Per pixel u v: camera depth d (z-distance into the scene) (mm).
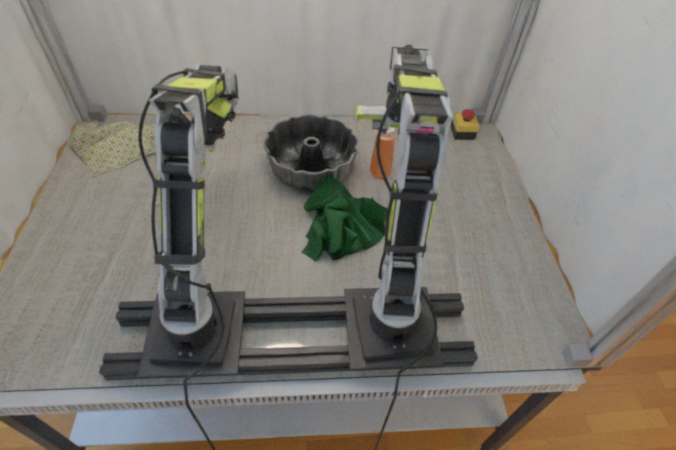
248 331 968
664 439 1607
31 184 1172
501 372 941
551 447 1569
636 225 865
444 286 1070
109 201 1188
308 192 1249
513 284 1084
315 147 1230
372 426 1362
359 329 917
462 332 993
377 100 1459
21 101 1124
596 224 985
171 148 751
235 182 1259
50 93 1252
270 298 977
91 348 924
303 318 978
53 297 996
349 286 1056
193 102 739
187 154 762
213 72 900
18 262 1050
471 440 1571
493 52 1350
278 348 903
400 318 855
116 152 1300
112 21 1213
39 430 1098
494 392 949
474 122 1410
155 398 869
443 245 1151
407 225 811
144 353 875
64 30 1222
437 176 706
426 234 784
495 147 1421
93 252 1080
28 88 1167
